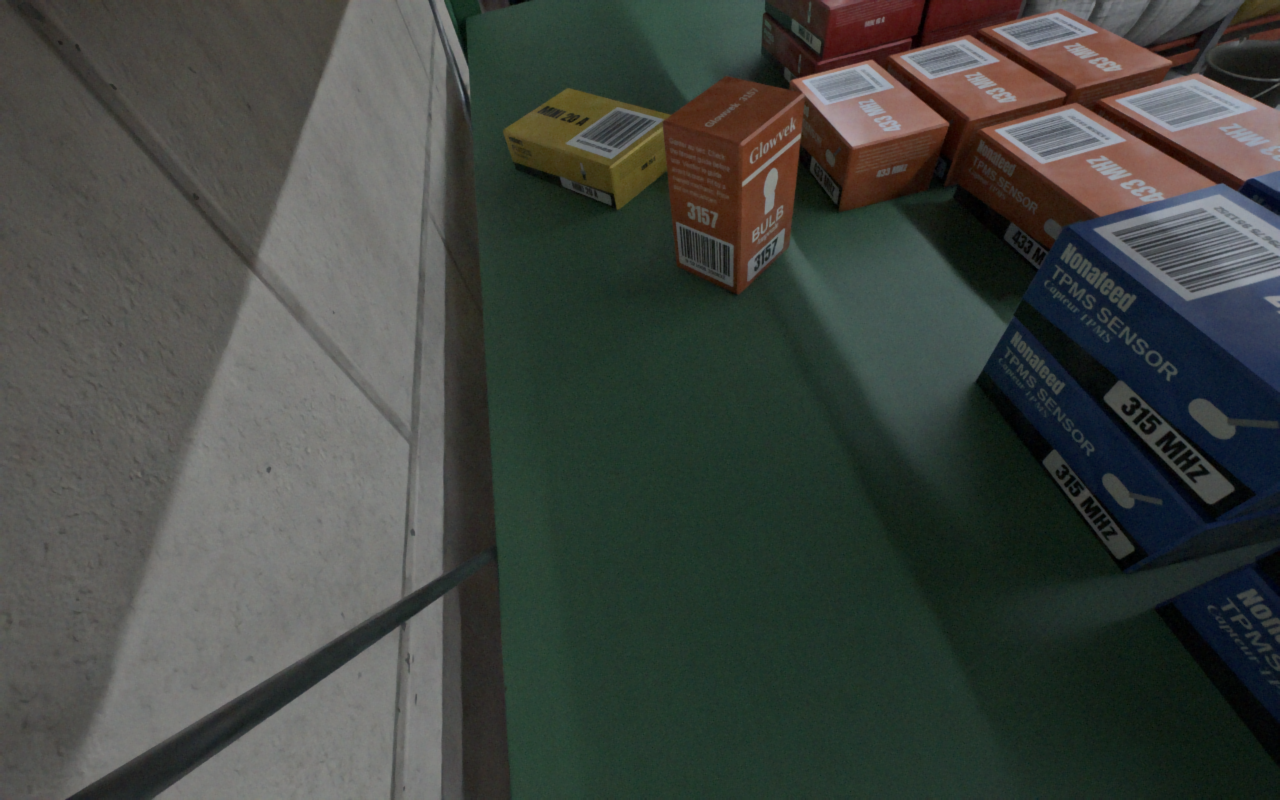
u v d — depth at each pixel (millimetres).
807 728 178
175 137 147
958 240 300
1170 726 164
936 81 322
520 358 300
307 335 185
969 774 165
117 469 106
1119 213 178
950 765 167
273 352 164
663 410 263
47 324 100
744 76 453
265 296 168
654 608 209
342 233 233
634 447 254
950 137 312
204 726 81
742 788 172
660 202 366
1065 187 251
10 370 92
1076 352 187
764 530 220
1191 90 278
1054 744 166
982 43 340
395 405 241
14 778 79
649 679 194
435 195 408
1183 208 175
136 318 119
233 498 134
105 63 129
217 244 152
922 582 199
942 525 210
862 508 219
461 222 473
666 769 178
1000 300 271
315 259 204
